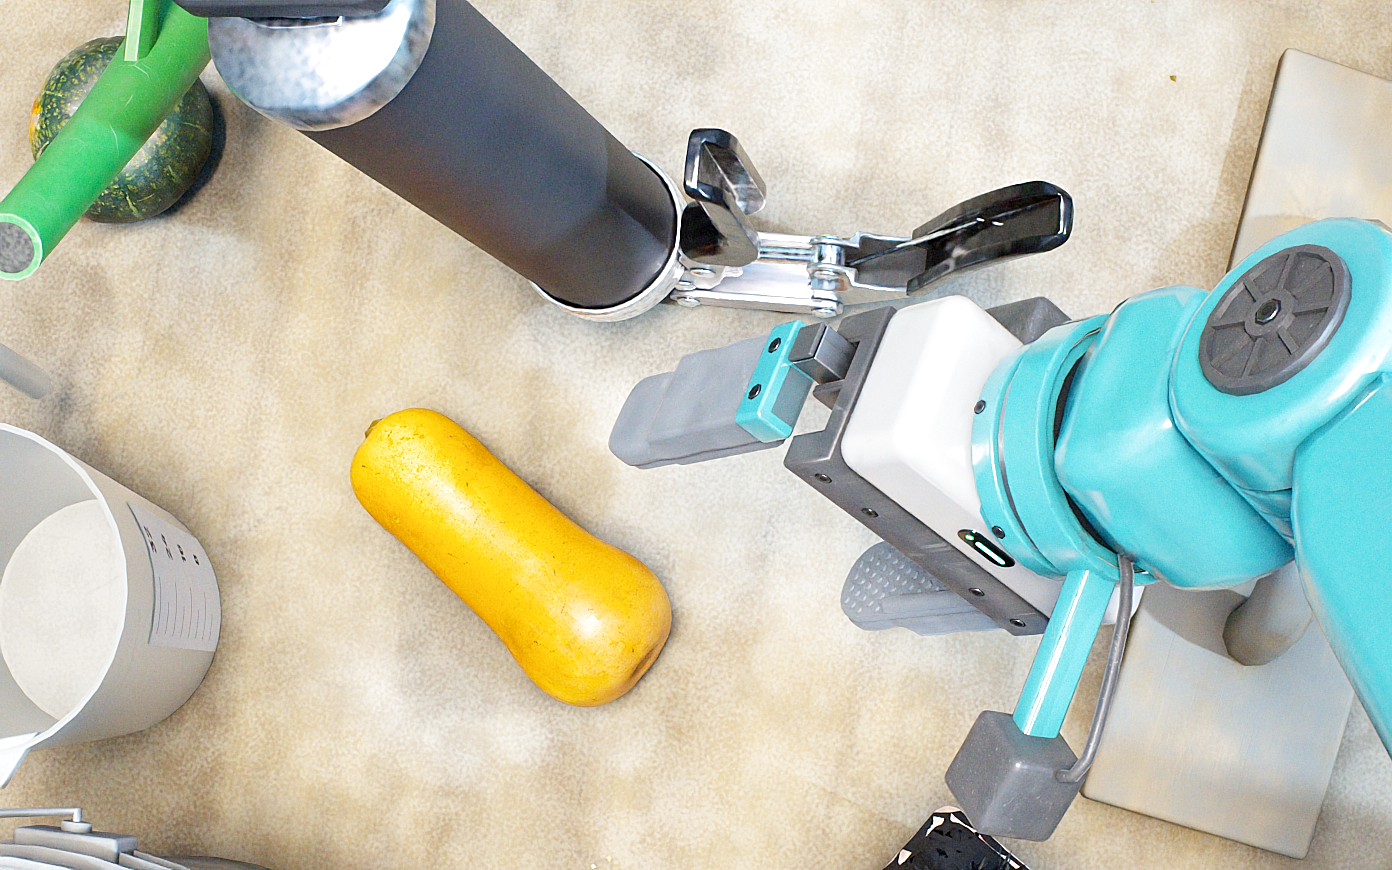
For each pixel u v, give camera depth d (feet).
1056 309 1.937
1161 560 1.724
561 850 2.656
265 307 2.758
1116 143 2.719
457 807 2.669
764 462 2.697
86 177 2.013
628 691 2.674
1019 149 2.725
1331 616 1.362
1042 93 2.732
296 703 2.696
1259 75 2.719
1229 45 2.726
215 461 2.738
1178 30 2.732
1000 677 2.649
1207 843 2.610
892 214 2.725
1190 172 2.709
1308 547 1.413
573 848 2.655
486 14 2.787
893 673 2.658
